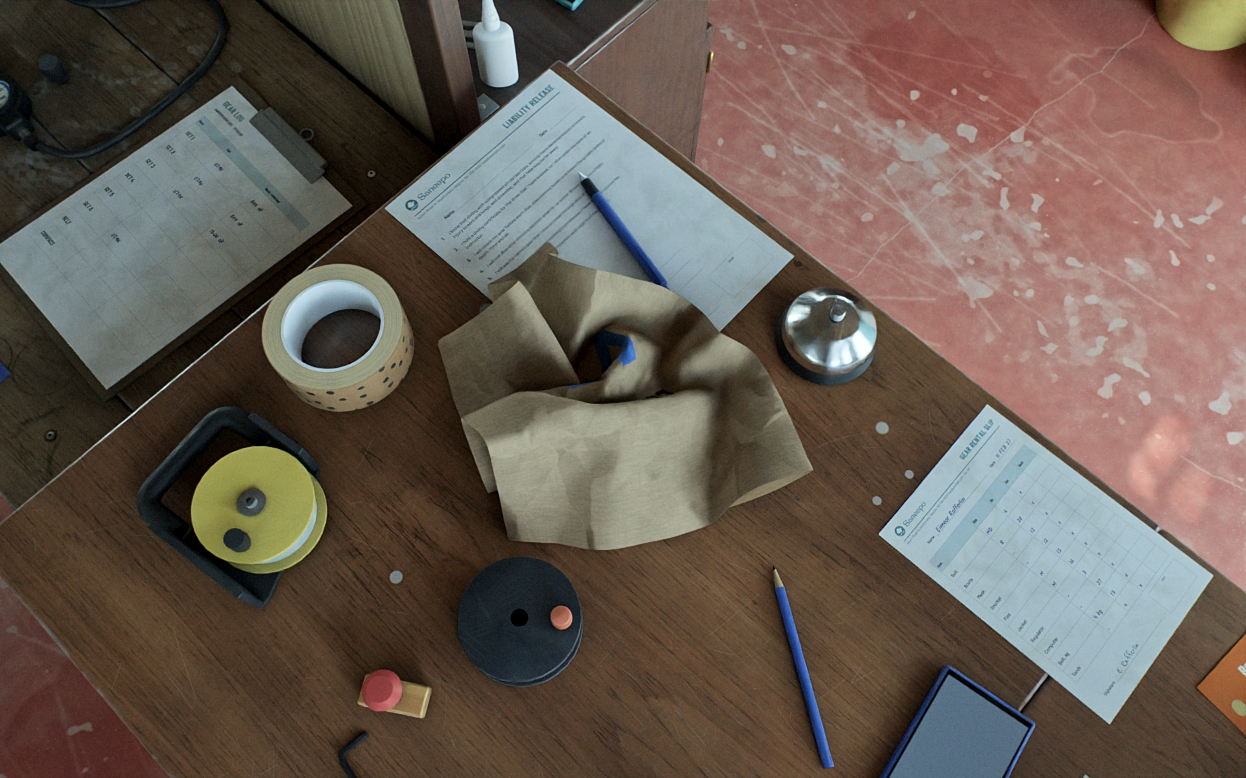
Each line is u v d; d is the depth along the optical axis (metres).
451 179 0.933
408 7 0.895
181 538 0.801
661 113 1.380
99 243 1.051
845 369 0.837
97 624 0.784
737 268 0.899
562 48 1.113
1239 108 2.109
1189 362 1.896
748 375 0.827
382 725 0.757
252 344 0.872
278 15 1.180
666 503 0.792
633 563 0.802
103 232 1.056
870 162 2.059
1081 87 2.129
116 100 1.123
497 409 0.763
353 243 0.908
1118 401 1.867
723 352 0.828
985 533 0.810
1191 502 1.796
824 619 0.786
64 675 1.685
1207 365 1.894
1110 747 0.752
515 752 0.750
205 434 0.816
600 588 0.794
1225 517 1.786
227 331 1.019
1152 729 0.756
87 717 1.660
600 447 0.763
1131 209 2.019
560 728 0.756
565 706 0.762
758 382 0.819
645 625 0.784
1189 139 2.081
